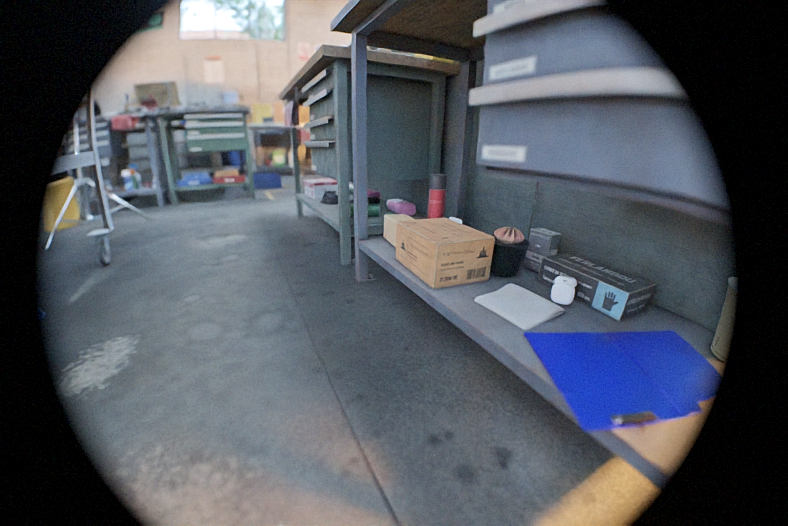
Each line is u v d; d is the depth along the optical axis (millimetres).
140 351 759
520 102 416
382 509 433
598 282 653
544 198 995
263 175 3723
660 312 649
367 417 601
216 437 538
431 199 1117
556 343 539
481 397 653
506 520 412
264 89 5077
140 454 481
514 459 510
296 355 777
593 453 509
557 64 351
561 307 675
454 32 892
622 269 796
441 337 863
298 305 1022
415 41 956
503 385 686
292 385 678
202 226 2016
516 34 393
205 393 640
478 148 510
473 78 1096
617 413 385
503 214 1172
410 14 770
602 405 400
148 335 829
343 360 763
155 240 1714
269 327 895
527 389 673
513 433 563
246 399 632
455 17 775
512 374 721
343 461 509
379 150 1293
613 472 467
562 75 323
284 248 1584
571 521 399
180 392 636
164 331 853
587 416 384
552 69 359
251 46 4722
